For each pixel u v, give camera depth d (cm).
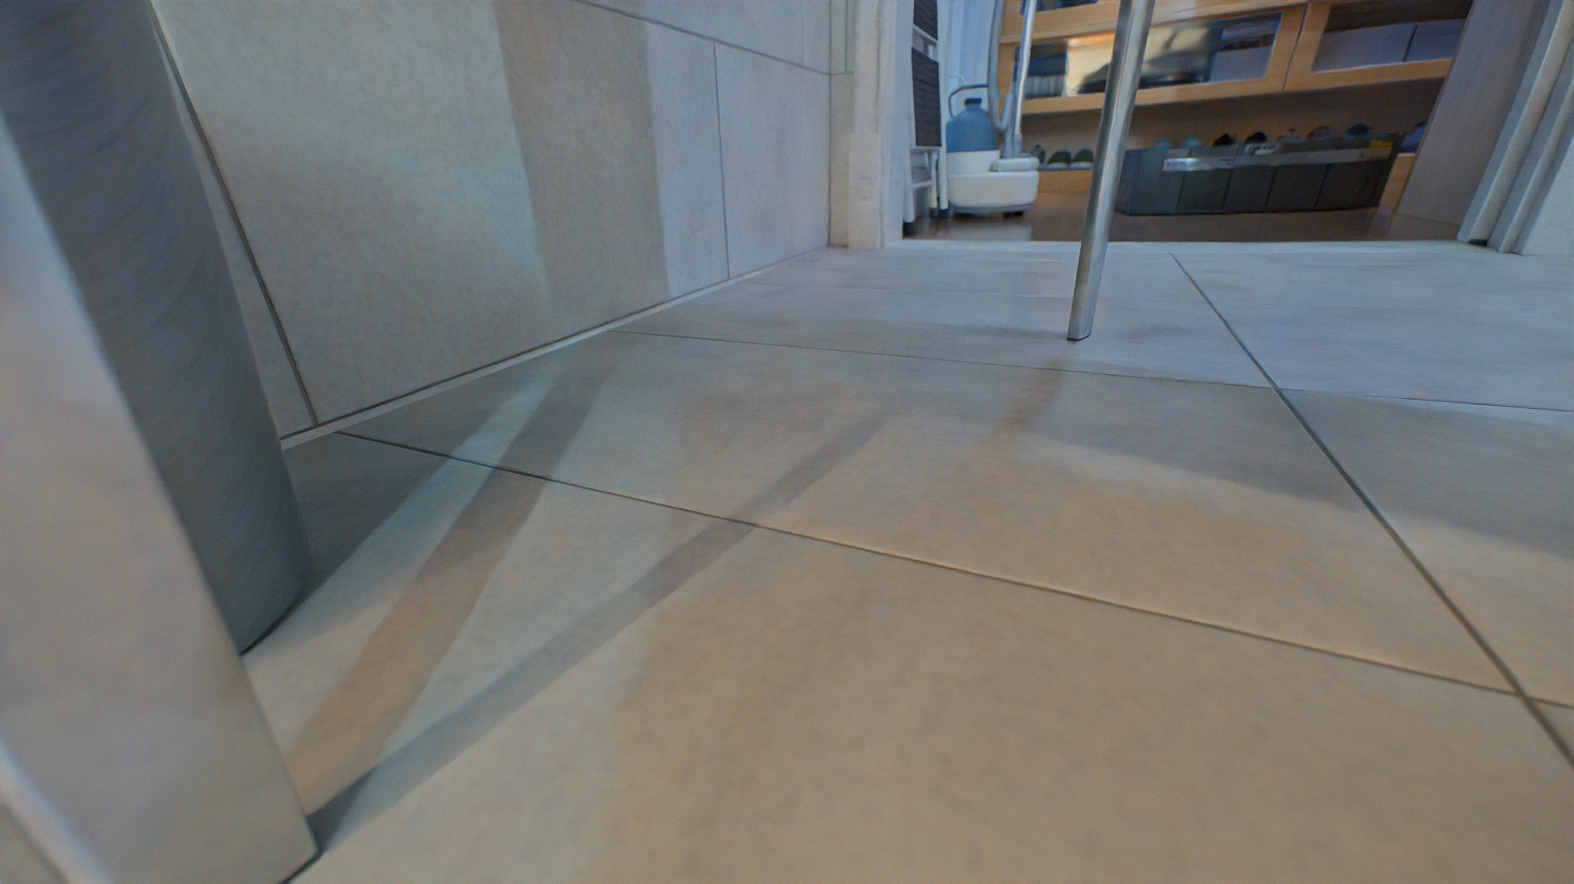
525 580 26.7
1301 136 265.9
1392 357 49.0
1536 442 34.8
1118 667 20.8
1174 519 29.0
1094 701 19.6
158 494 11.9
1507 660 20.7
